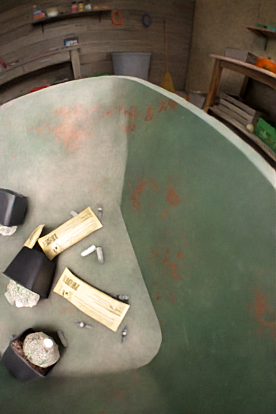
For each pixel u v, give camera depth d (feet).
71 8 2.456
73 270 1.037
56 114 1.246
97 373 0.598
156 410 0.284
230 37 2.975
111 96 1.270
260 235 0.382
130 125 1.139
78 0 2.172
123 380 0.530
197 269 0.604
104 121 1.315
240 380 0.243
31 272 0.766
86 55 4.841
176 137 0.713
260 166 0.388
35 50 3.652
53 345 0.607
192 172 0.638
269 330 0.280
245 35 2.355
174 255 0.732
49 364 0.494
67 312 0.859
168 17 3.641
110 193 1.371
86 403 0.347
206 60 4.961
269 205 0.358
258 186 0.390
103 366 0.646
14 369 0.393
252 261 0.398
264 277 0.351
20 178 1.242
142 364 0.642
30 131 1.208
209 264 0.553
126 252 1.099
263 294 0.342
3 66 3.070
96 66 5.496
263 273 0.357
